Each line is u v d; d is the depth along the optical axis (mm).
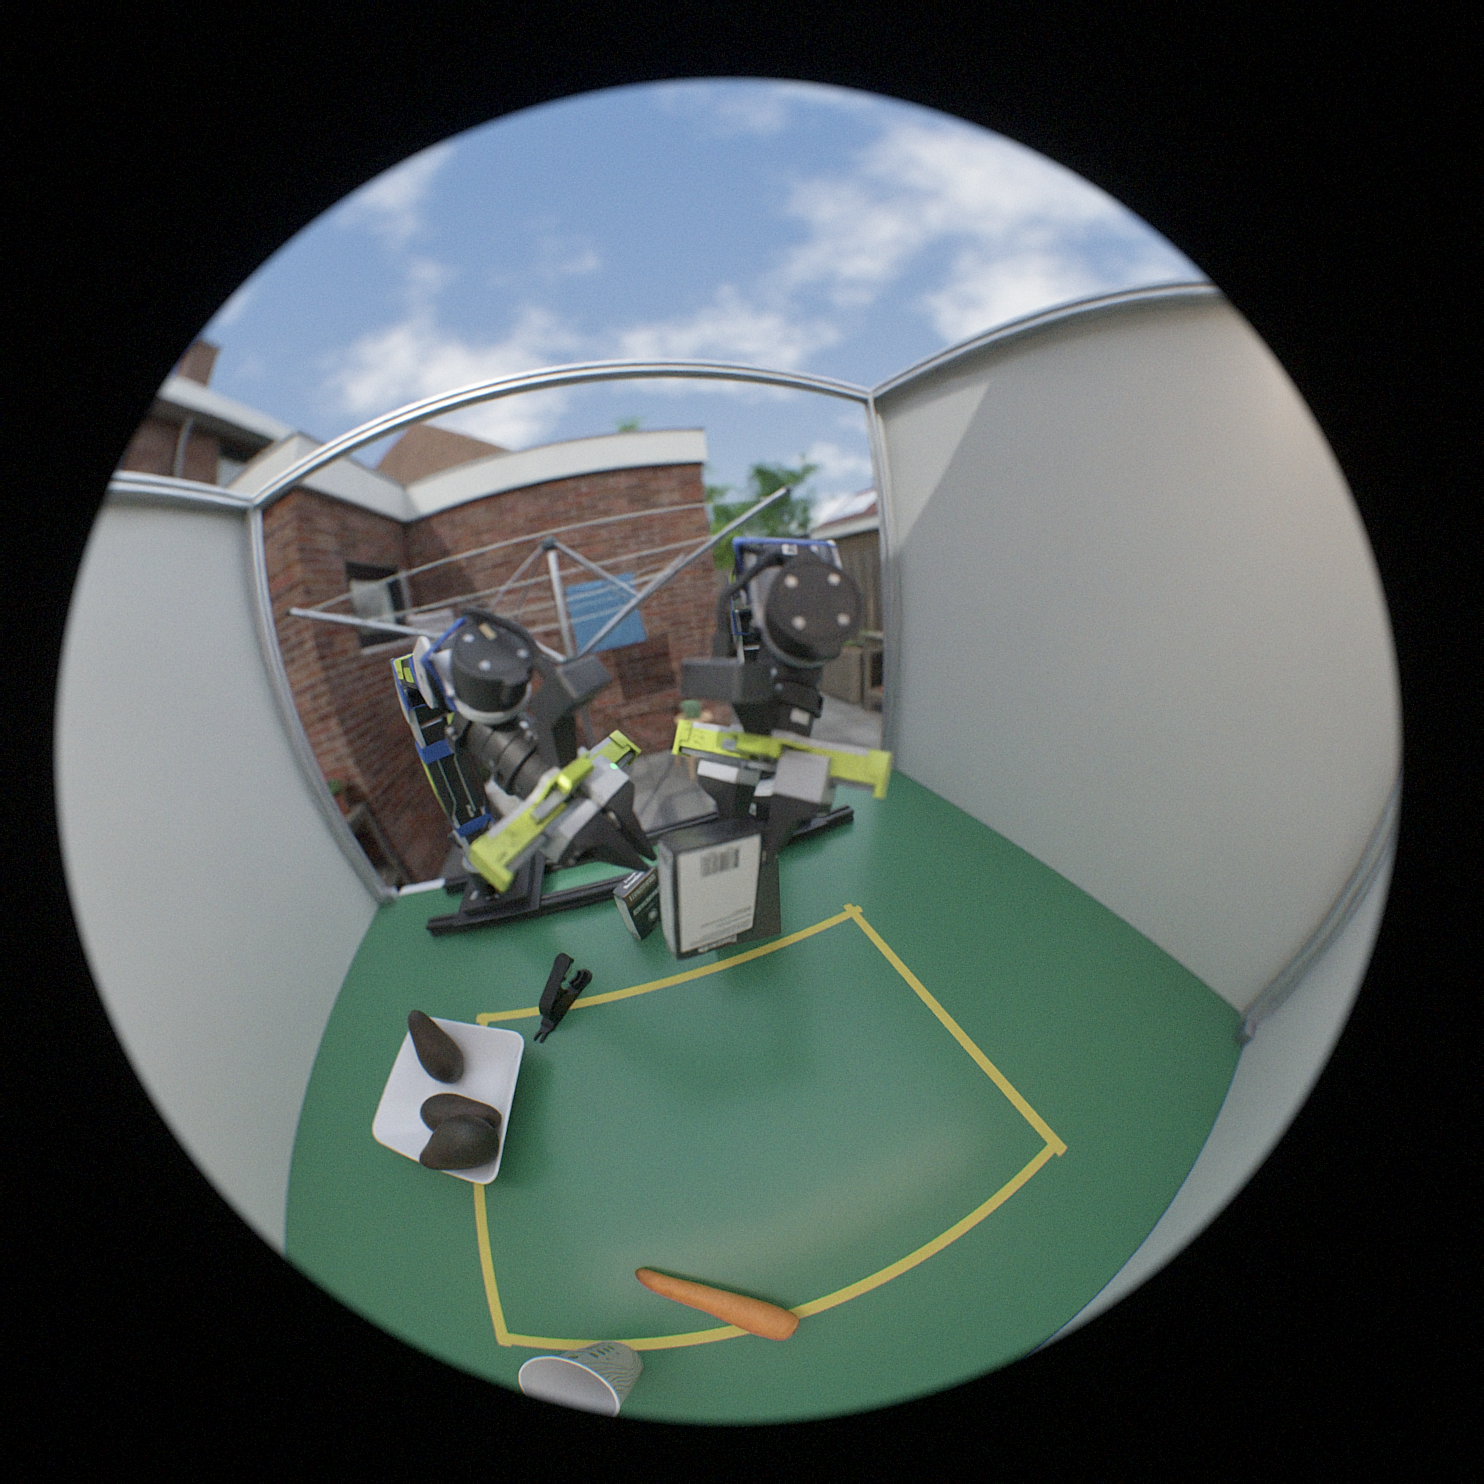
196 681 162
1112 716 358
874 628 4037
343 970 387
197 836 148
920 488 572
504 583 2431
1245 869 144
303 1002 254
